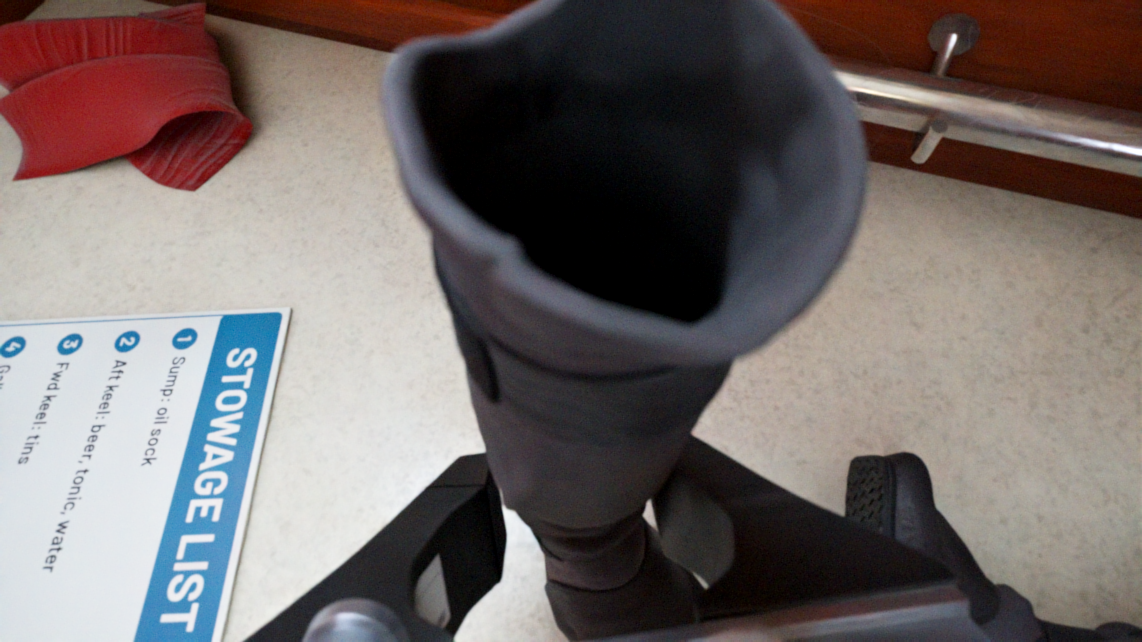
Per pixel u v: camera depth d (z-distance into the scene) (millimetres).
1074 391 279
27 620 248
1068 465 264
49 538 263
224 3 411
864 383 284
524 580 250
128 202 353
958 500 259
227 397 290
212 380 294
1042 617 237
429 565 148
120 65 355
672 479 165
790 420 277
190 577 253
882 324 298
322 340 306
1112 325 293
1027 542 250
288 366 300
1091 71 274
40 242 341
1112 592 240
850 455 269
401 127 56
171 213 348
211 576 253
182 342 305
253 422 284
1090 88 279
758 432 275
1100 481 260
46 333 310
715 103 81
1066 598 240
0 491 273
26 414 290
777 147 75
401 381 294
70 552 260
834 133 64
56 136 365
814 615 111
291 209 346
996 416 275
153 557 257
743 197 82
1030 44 273
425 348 301
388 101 57
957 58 288
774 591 117
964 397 279
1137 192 310
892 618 110
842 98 65
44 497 271
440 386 292
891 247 319
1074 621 236
